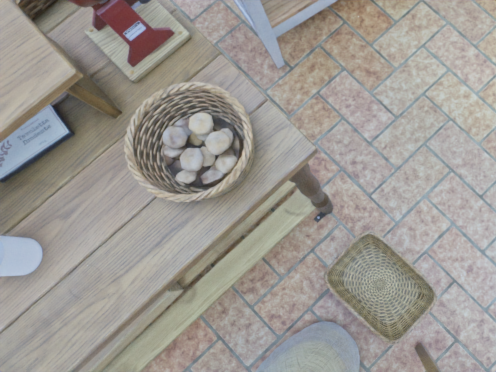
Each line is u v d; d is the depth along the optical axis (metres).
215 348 1.355
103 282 0.629
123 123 0.676
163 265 0.634
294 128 0.674
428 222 1.429
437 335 1.361
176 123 0.642
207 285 1.186
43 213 0.649
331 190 1.451
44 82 0.539
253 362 1.349
